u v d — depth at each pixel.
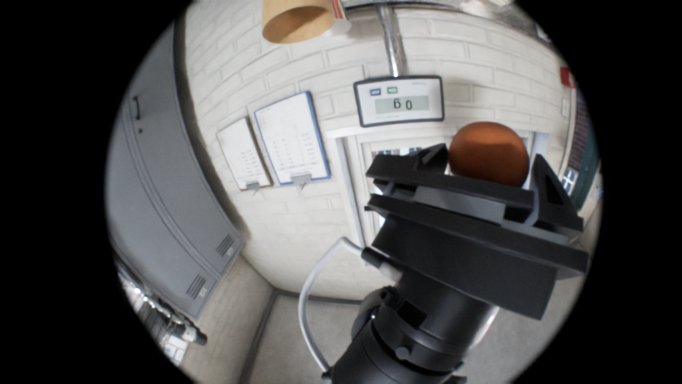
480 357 0.455
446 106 0.387
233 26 0.255
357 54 0.343
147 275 0.171
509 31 0.158
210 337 0.482
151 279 0.182
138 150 0.188
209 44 0.279
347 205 0.634
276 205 0.690
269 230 0.807
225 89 0.408
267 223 0.776
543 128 0.304
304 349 0.831
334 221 0.693
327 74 0.384
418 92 0.294
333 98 0.424
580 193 0.395
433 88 0.282
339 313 1.129
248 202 0.712
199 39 0.247
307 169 0.547
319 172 0.548
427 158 0.084
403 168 0.077
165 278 0.248
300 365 0.695
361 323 0.089
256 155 0.536
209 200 0.562
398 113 0.328
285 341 0.887
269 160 0.565
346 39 0.317
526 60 0.194
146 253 0.197
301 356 0.771
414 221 0.062
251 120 0.479
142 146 0.205
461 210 0.051
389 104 0.320
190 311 0.296
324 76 0.388
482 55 0.261
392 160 0.085
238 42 0.303
